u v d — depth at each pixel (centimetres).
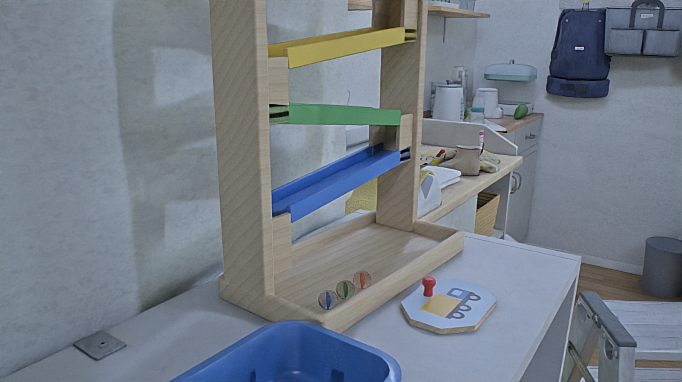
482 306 42.8
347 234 57.5
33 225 35.0
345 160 52.7
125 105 39.5
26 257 34.9
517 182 281.5
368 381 30.7
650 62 266.6
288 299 43.2
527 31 298.3
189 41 43.4
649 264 267.8
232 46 36.9
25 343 35.8
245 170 38.9
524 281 48.5
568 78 286.6
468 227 142.4
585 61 277.3
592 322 100.2
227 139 39.4
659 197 279.1
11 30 31.7
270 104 38.2
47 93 34.3
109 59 37.7
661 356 88.3
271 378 33.1
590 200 300.4
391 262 50.6
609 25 259.2
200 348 37.4
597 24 270.1
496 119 273.3
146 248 43.4
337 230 55.9
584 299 104.2
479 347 37.9
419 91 54.1
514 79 280.1
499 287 47.3
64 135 35.8
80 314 39.1
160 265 44.9
